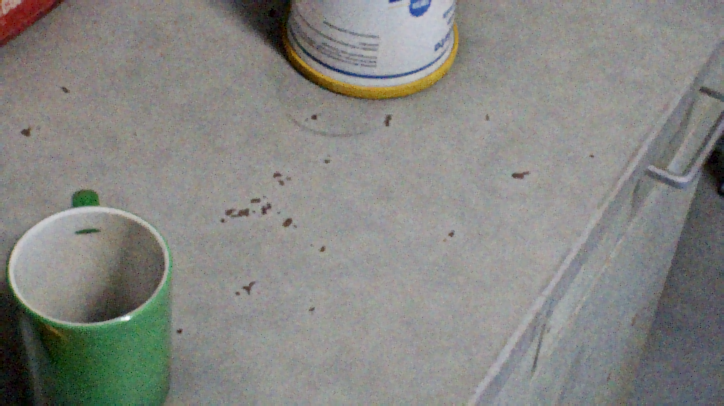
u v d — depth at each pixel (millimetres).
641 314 1530
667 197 1349
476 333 871
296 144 965
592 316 1252
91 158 944
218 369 841
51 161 939
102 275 819
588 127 995
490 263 908
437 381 846
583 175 964
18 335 767
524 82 1020
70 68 998
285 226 917
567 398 1319
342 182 945
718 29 1073
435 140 976
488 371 853
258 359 847
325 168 952
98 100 979
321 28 978
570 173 965
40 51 1007
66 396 774
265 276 889
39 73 992
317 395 834
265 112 983
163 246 771
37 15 1023
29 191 921
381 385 841
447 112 995
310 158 957
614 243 1196
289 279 888
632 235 1261
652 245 1392
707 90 1215
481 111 998
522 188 953
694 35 1067
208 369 840
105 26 1029
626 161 976
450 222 929
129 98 982
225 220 916
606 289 1258
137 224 784
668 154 1251
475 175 957
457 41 1030
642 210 1253
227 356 847
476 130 985
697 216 2211
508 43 1047
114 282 822
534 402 1174
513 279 901
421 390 841
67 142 951
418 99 1002
